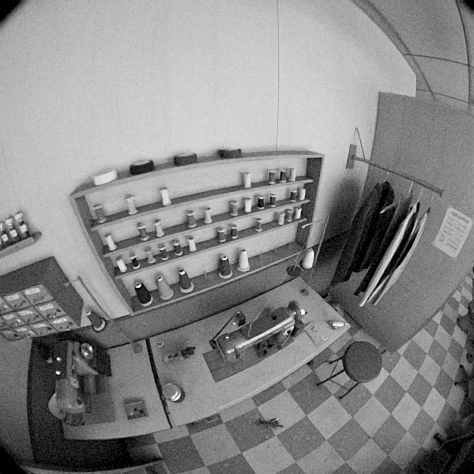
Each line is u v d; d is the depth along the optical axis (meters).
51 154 0.345
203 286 0.818
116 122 0.421
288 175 0.837
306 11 0.407
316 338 0.938
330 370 1.325
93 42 0.230
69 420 0.325
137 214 0.537
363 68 0.698
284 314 0.842
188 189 0.647
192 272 0.849
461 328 1.171
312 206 0.908
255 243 0.957
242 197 0.778
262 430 0.931
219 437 0.878
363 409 0.928
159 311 0.887
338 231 1.389
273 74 0.558
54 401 0.383
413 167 0.859
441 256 0.789
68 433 0.287
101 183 0.414
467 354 0.832
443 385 0.744
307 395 1.158
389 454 0.450
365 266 1.111
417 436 0.456
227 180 0.705
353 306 1.650
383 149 1.022
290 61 0.547
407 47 0.595
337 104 0.765
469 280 1.801
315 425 0.914
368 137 1.021
